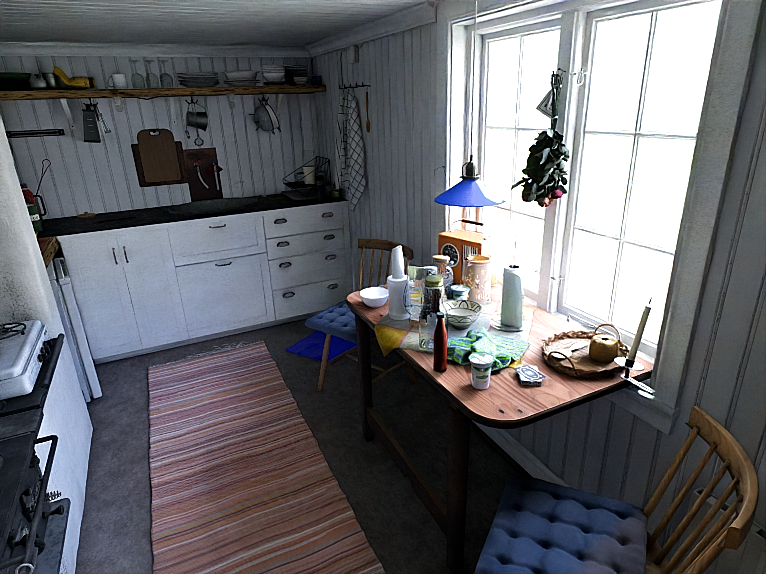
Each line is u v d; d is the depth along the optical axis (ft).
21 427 5.359
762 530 4.146
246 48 11.515
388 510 6.605
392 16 7.976
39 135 10.397
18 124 10.227
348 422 8.445
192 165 11.931
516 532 4.270
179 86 11.303
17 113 10.173
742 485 3.398
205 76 10.689
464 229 7.678
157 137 11.332
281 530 6.332
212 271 11.027
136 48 10.625
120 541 6.274
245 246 11.182
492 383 4.979
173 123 11.467
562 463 6.521
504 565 3.977
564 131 5.833
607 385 4.877
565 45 5.577
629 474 5.515
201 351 11.069
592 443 5.950
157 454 7.800
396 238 9.854
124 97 10.275
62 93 9.622
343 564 5.837
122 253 10.074
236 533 6.310
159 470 7.454
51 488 5.648
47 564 4.826
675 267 4.511
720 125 3.935
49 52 10.043
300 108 12.666
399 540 6.150
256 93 11.426
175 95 10.623
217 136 11.990
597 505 4.483
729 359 4.263
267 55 11.894
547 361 5.296
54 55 10.115
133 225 10.078
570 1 5.388
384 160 9.690
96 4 6.484
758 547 4.088
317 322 8.492
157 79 11.070
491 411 4.537
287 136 12.729
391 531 6.282
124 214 11.161
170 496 6.948
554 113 5.730
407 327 6.260
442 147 7.648
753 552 4.135
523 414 4.478
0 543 3.945
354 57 9.823
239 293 11.463
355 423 8.412
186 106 11.492
